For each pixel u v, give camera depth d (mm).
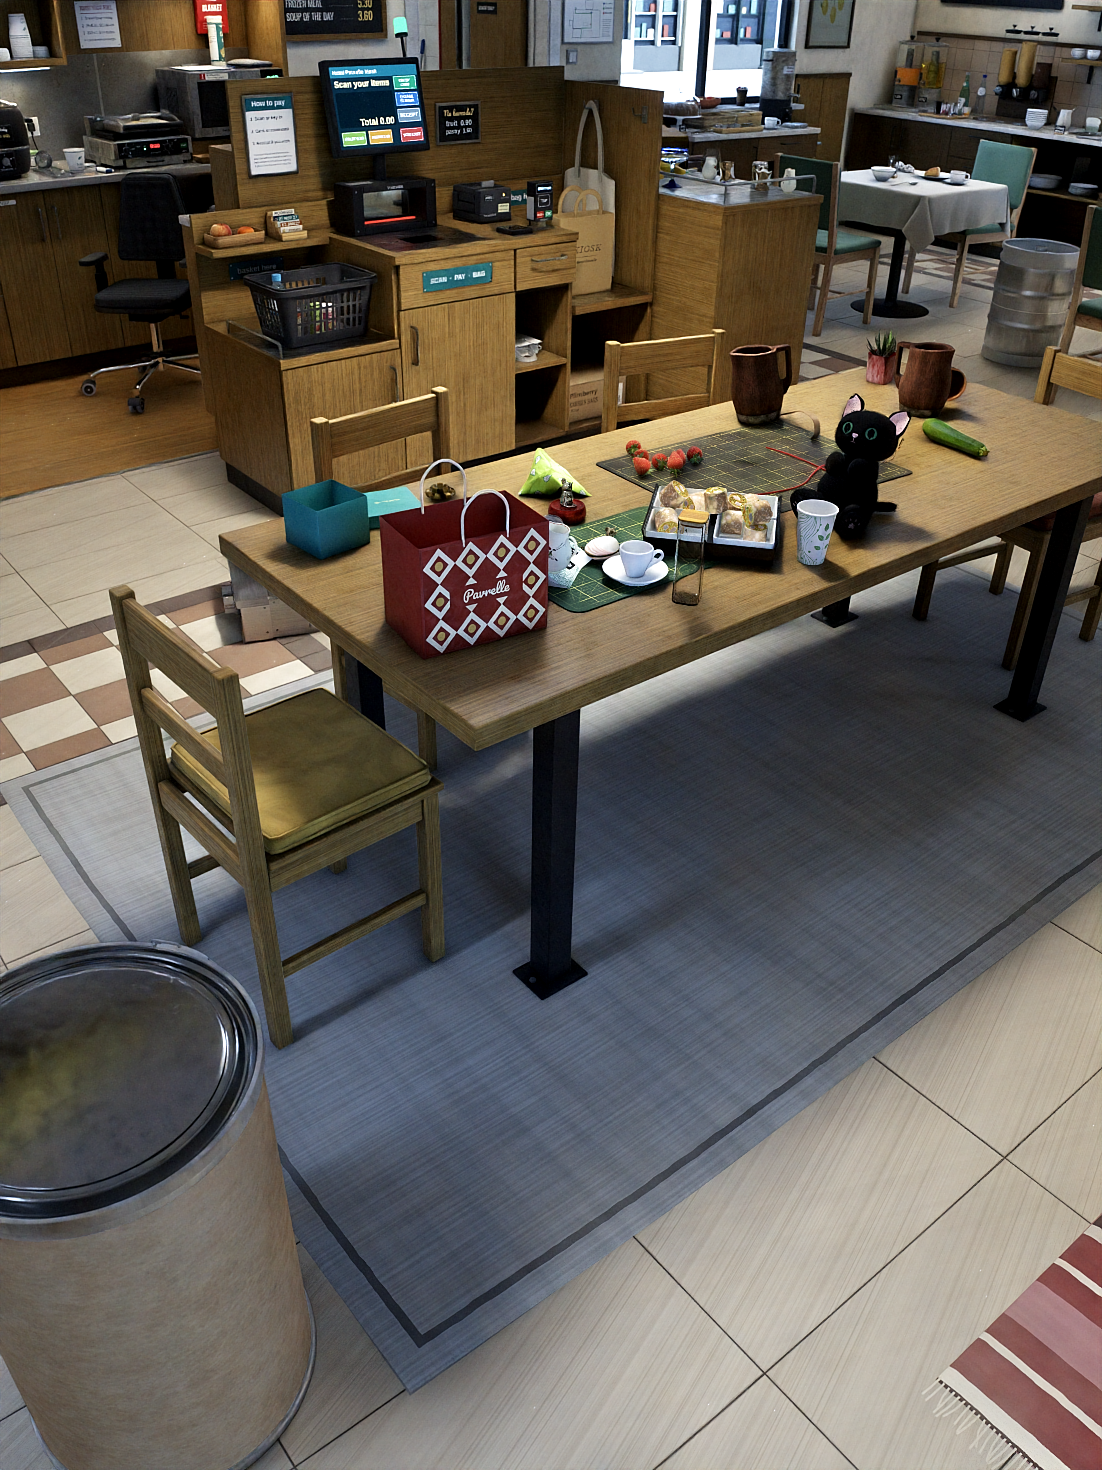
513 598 1989
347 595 2149
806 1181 2006
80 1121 1297
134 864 2669
